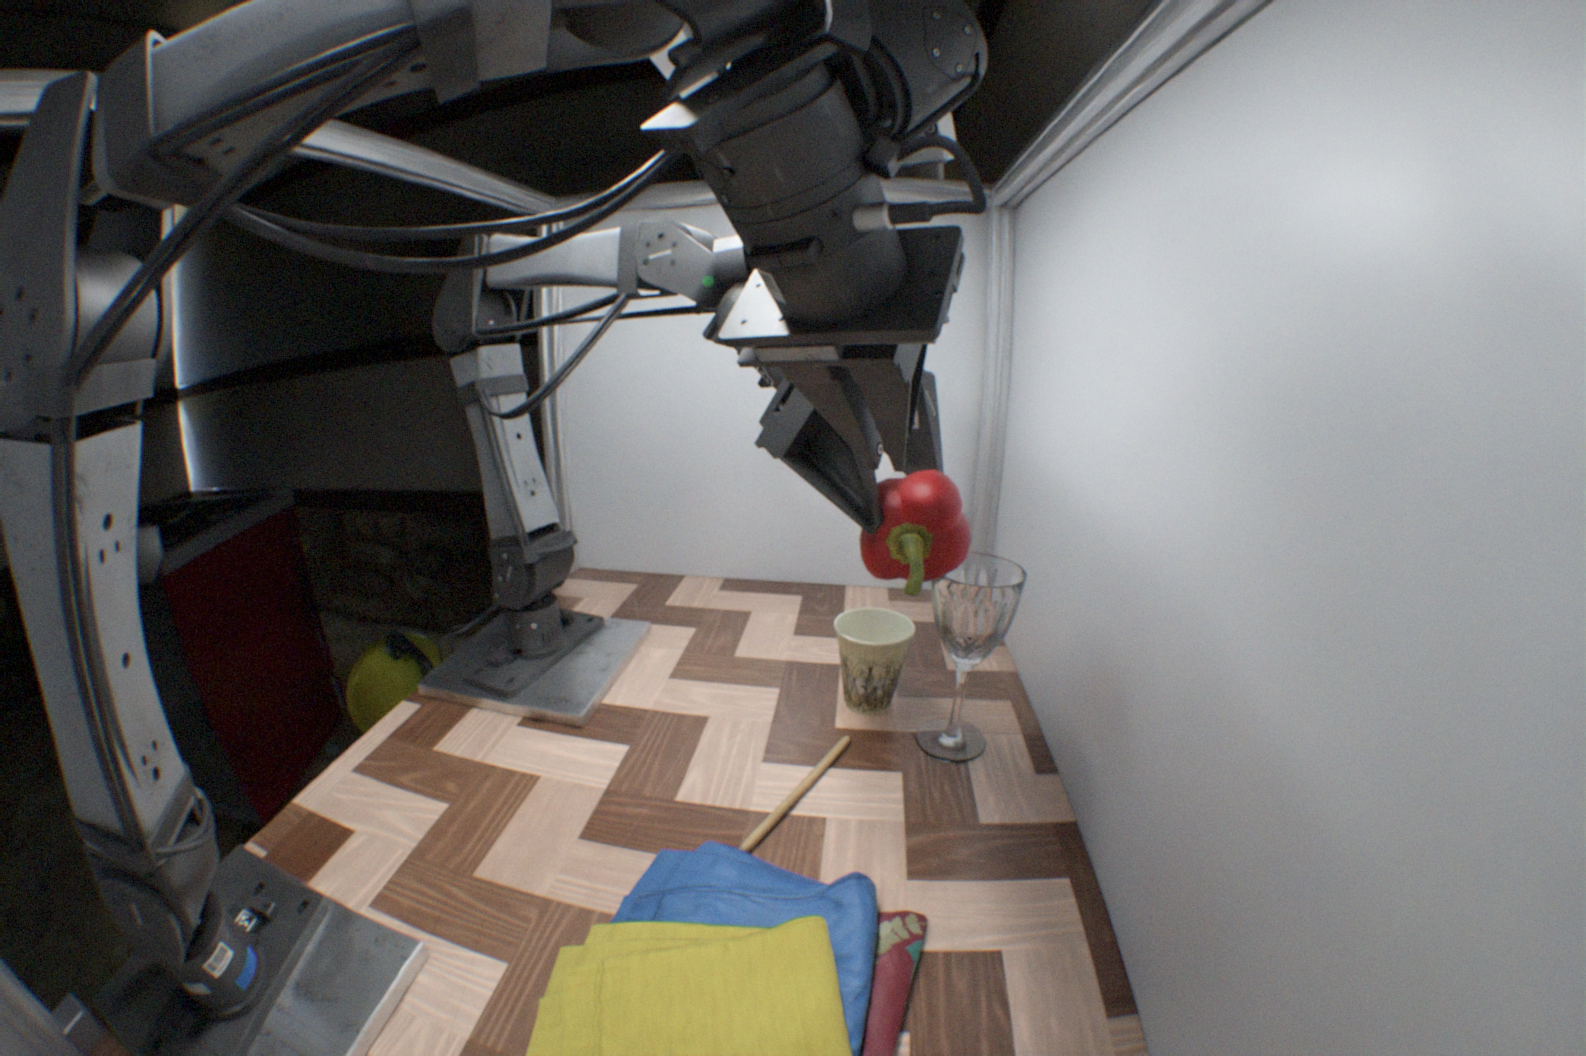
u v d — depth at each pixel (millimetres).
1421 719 110
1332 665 164
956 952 307
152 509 1172
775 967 272
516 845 388
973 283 726
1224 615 252
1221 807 225
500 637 675
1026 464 654
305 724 1319
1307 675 180
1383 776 123
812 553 879
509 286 488
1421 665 114
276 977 205
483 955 289
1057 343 536
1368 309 138
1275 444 211
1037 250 581
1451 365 99
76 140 60
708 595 848
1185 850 248
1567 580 53
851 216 196
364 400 2083
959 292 733
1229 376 248
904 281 231
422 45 112
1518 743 64
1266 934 160
